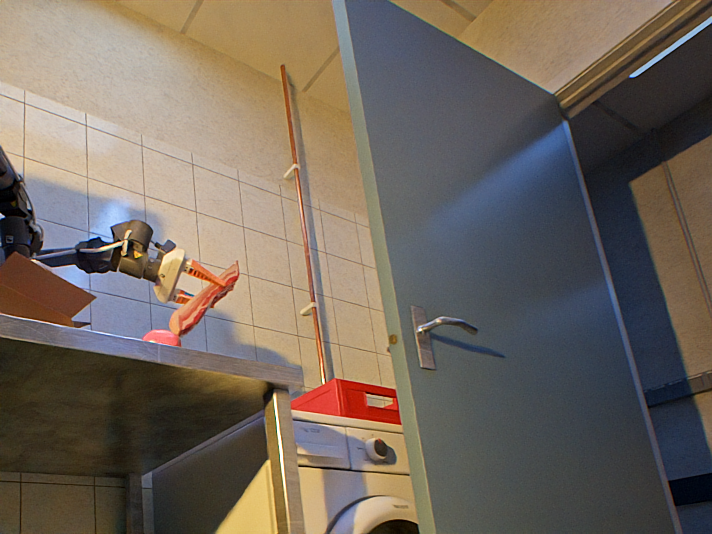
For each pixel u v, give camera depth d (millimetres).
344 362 2224
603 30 1852
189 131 2134
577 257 1740
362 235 2484
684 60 2510
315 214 2365
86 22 2022
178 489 1510
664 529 1568
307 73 2453
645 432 1656
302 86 2513
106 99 1977
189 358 939
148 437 1284
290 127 2325
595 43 1870
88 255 1255
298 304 2181
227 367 973
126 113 2006
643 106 2738
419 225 1409
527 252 1612
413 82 1567
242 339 2000
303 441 1226
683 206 2764
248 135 2289
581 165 3094
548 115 1900
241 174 2210
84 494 1579
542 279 1612
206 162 2134
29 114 1806
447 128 1586
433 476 1203
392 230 1355
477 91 1719
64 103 1886
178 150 2080
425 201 1448
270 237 2200
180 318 1201
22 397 1010
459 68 1705
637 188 2939
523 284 1559
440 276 1395
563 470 1422
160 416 1153
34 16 1916
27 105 1811
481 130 1670
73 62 1948
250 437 1241
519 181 1696
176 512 1511
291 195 2322
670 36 1783
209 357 960
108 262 1248
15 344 818
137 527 1557
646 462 1616
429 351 1294
